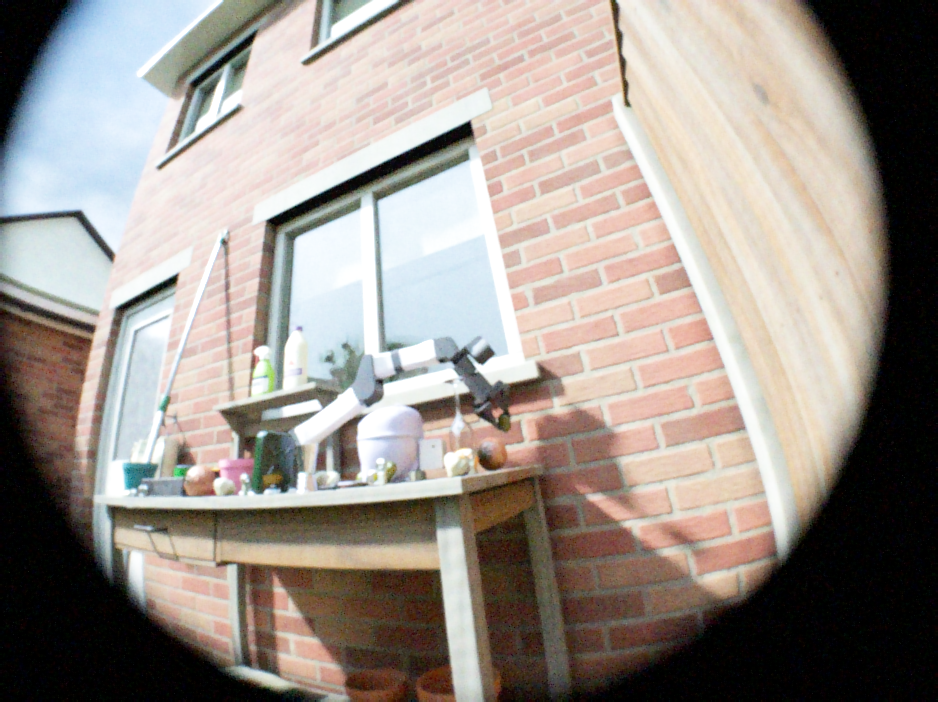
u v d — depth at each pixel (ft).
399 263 5.816
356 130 6.523
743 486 2.632
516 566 3.138
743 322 2.606
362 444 2.870
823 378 1.598
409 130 5.880
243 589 4.062
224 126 9.198
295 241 7.150
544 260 4.106
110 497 3.099
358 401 3.510
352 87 7.113
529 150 4.733
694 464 2.853
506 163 4.818
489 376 3.787
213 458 5.223
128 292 8.399
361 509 2.162
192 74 12.328
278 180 7.054
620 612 2.662
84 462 6.915
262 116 8.393
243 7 11.355
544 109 4.867
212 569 4.519
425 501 2.021
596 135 4.383
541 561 2.885
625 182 4.014
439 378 4.430
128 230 9.807
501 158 4.884
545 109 4.860
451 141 5.701
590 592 2.818
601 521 2.997
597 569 2.866
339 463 4.216
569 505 3.152
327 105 7.271
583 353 3.581
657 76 2.713
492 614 3.056
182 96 11.912
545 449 3.415
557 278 3.967
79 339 11.577
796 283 1.660
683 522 2.731
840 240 1.203
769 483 2.412
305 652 3.583
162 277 7.816
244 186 7.564
